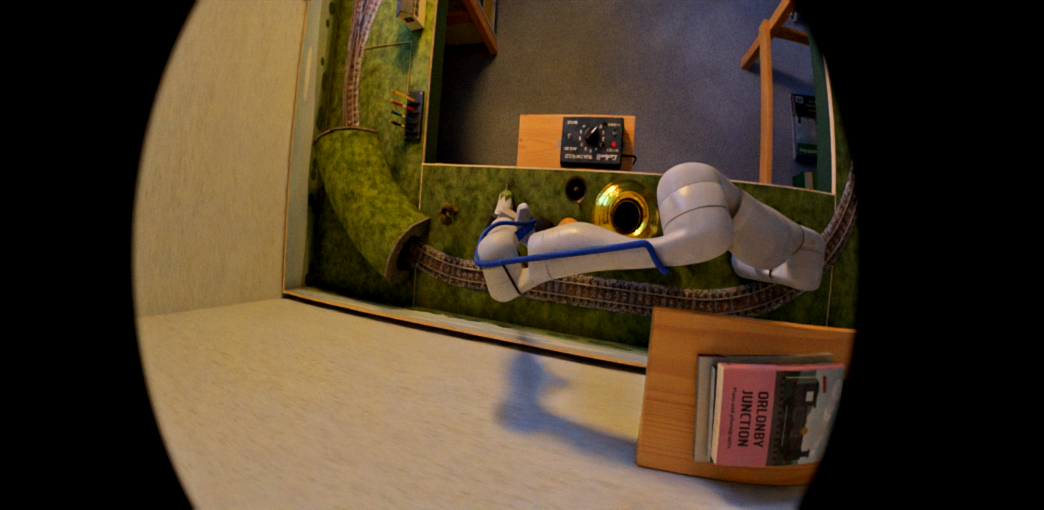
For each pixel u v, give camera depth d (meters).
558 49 1.869
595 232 0.478
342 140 1.132
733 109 1.596
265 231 1.121
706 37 1.626
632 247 0.431
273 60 1.073
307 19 1.158
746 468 0.408
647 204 0.783
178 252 0.826
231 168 0.973
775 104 1.527
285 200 1.195
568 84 1.855
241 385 0.534
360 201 1.091
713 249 0.406
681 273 0.939
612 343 0.980
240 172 1.006
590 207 1.015
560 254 0.481
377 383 0.636
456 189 1.149
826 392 0.334
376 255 1.064
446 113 2.085
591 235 0.477
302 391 0.558
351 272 1.288
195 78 0.813
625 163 1.053
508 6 1.954
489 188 1.112
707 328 0.426
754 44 1.396
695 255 0.419
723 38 1.598
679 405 0.437
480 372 0.750
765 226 0.469
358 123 1.269
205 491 0.292
